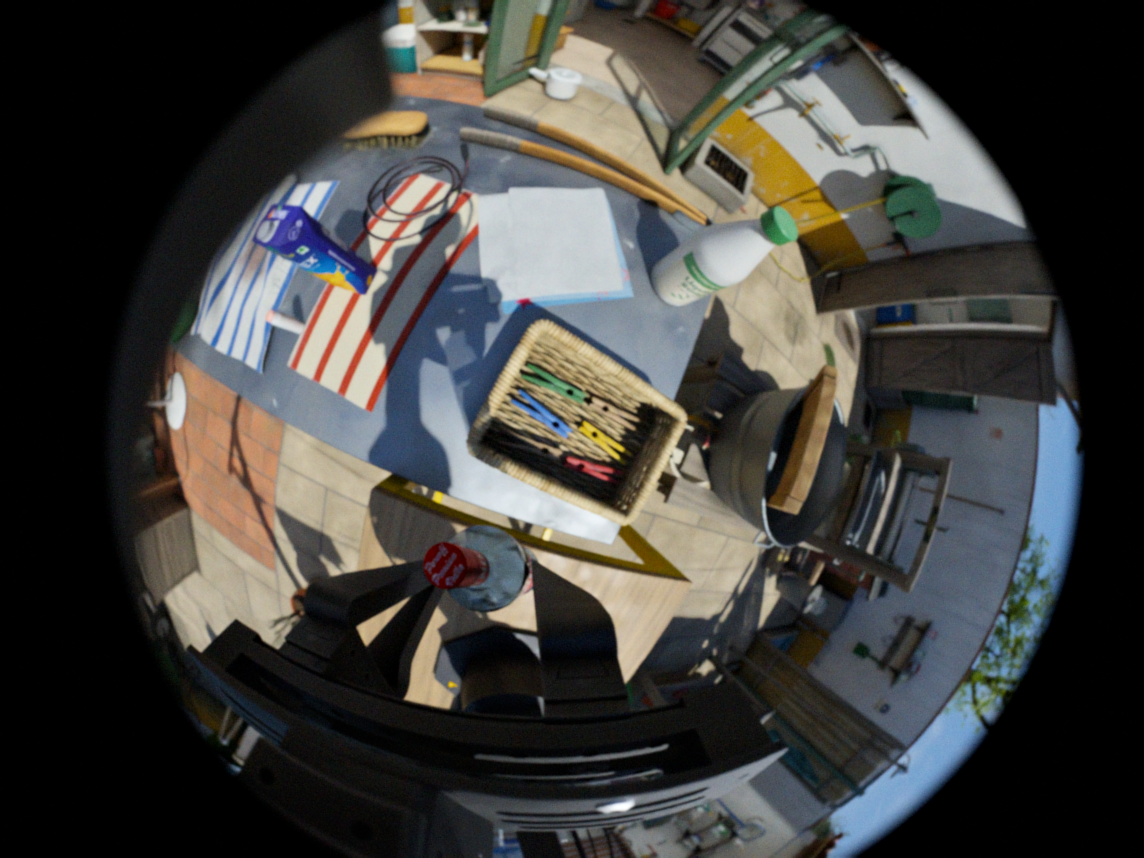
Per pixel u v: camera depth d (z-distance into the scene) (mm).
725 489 784
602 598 360
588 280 314
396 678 65
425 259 255
